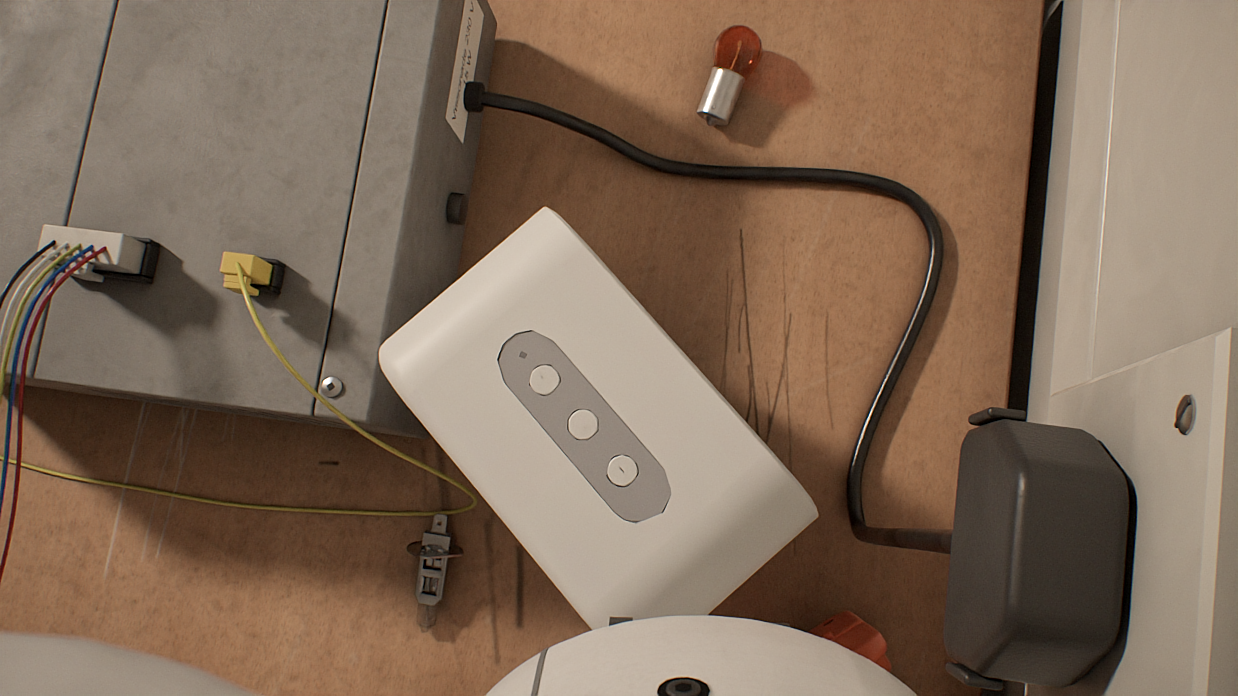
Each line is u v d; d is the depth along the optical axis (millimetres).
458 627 471
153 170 417
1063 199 460
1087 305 253
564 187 499
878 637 363
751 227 489
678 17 508
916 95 493
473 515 479
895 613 458
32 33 431
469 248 498
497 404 300
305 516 485
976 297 476
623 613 290
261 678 475
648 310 487
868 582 461
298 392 399
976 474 213
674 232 492
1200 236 194
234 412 463
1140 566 179
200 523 488
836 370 476
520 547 475
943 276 479
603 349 300
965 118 489
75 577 489
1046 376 452
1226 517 156
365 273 404
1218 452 158
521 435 298
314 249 407
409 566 477
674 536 291
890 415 471
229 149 416
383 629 474
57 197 419
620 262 491
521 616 470
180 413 497
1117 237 238
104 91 424
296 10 423
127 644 482
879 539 374
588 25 511
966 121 489
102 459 496
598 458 296
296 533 484
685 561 291
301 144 414
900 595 459
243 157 415
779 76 499
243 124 417
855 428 471
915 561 460
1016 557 183
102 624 484
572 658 145
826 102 496
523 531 295
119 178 418
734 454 293
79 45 428
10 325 412
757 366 479
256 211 411
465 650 470
